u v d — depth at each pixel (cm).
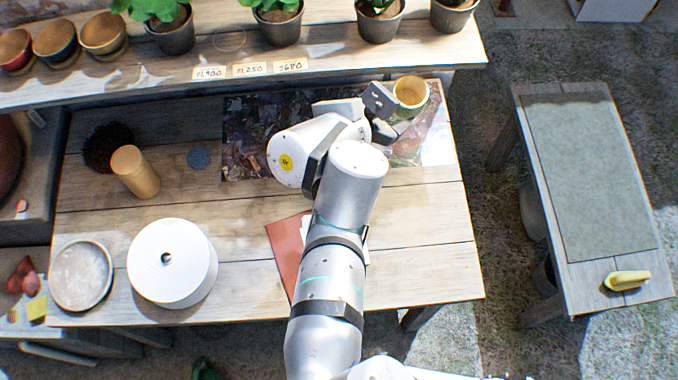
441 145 135.5
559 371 186.0
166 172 132.0
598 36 261.4
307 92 142.7
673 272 202.6
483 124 234.6
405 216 126.9
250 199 128.7
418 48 102.1
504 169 224.6
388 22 94.6
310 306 64.5
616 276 139.2
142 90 98.7
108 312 115.5
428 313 155.9
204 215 126.7
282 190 129.8
